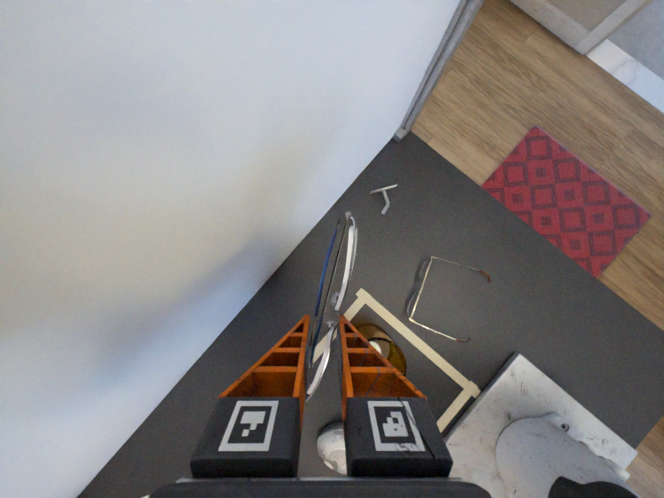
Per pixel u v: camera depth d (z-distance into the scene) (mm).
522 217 1207
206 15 71
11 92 52
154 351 233
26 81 53
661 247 1185
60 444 208
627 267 1183
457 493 67
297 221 327
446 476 81
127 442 444
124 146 78
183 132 91
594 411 425
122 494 439
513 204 1212
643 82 1235
